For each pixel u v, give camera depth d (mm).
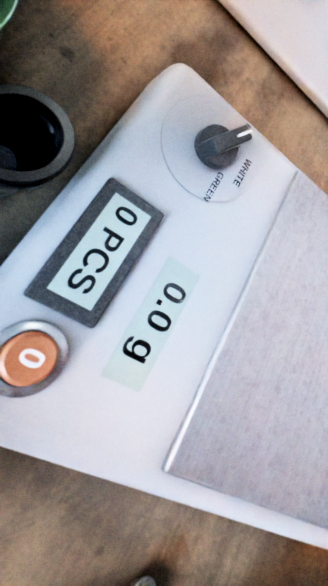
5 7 201
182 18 320
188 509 258
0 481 201
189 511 258
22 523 204
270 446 238
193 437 210
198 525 260
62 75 254
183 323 225
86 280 193
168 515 249
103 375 194
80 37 265
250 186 272
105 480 231
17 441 171
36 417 175
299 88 395
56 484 216
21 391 171
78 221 196
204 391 218
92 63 267
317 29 409
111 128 268
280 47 369
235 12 348
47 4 255
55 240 192
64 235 194
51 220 196
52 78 249
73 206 200
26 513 206
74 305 188
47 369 175
